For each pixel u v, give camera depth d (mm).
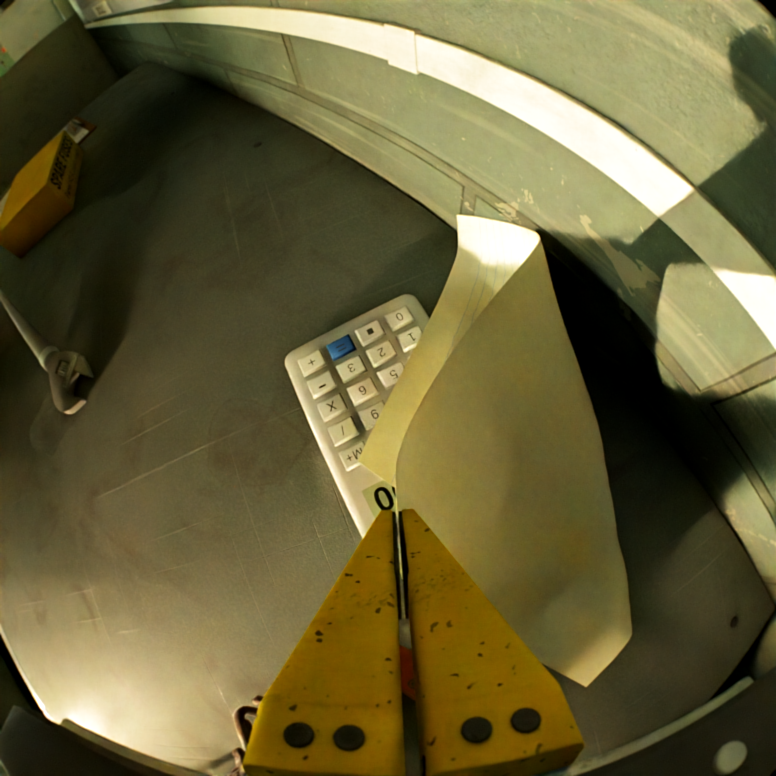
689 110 72
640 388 215
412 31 131
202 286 288
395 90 189
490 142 172
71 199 362
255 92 330
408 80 173
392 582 78
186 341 276
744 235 86
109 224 336
